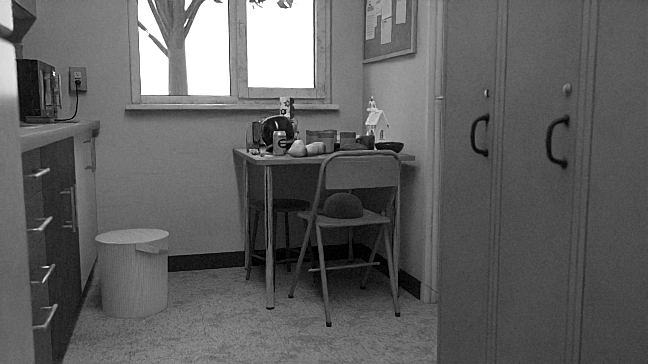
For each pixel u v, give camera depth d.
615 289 1.107
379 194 3.553
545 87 1.283
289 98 3.404
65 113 3.322
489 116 1.501
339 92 3.737
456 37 1.651
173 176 3.522
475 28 1.552
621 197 1.084
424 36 2.888
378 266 3.599
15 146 0.912
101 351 2.410
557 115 1.248
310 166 3.743
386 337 2.549
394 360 2.316
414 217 3.077
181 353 2.387
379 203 3.559
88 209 3.037
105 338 2.546
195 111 3.512
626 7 1.057
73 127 2.302
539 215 1.319
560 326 1.263
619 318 1.100
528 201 1.356
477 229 1.578
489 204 1.516
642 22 1.024
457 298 1.699
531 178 1.342
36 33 3.236
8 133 0.872
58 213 2.134
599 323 1.150
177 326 2.684
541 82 1.295
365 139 3.057
